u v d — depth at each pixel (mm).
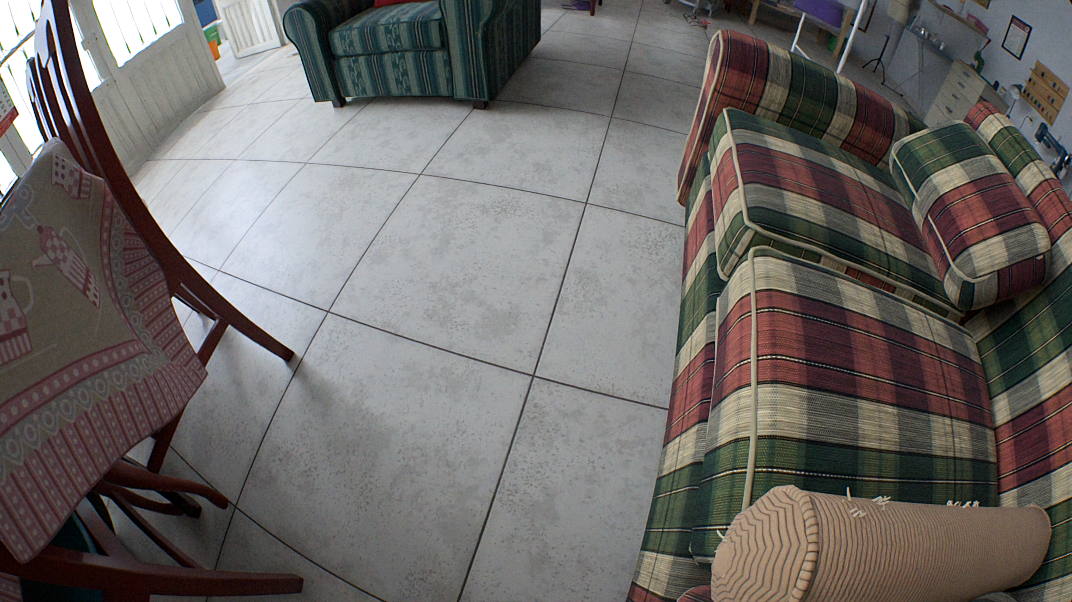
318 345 862
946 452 258
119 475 328
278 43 2509
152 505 478
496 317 905
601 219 1081
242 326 657
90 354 236
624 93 1549
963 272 332
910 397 310
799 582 156
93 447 199
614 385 807
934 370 326
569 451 730
